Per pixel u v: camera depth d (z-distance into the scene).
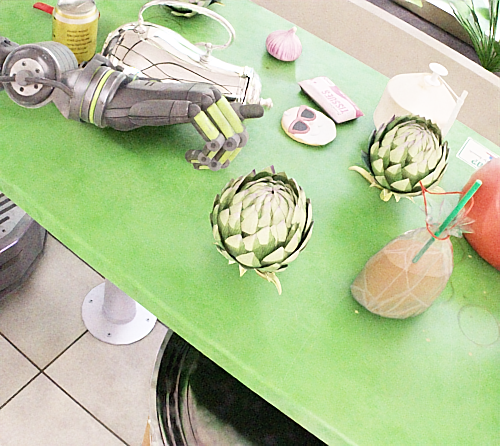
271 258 0.605
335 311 0.687
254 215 0.585
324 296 0.698
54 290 1.467
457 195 0.878
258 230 0.592
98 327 1.422
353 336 0.670
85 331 1.415
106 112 0.563
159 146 0.798
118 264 0.661
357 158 0.877
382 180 0.750
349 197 0.818
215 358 0.638
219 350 0.625
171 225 0.715
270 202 0.594
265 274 0.635
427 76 0.840
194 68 0.728
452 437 0.610
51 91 0.560
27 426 1.227
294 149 0.857
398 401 0.626
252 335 0.642
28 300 1.431
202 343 0.635
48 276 1.489
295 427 0.684
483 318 0.731
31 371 1.314
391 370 0.651
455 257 0.790
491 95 1.690
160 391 0.683
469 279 0.769
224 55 0.975
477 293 0.756
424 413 0.623
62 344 1.378
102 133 0.790
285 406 0.611
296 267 0.716
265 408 0.692
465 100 1.751
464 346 0.695
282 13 1.955
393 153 0.729
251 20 1.072
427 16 1.985
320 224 0.772
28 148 0.743
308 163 0.844
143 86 0.568
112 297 1.359
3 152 0.729
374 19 1.776
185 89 0.561
